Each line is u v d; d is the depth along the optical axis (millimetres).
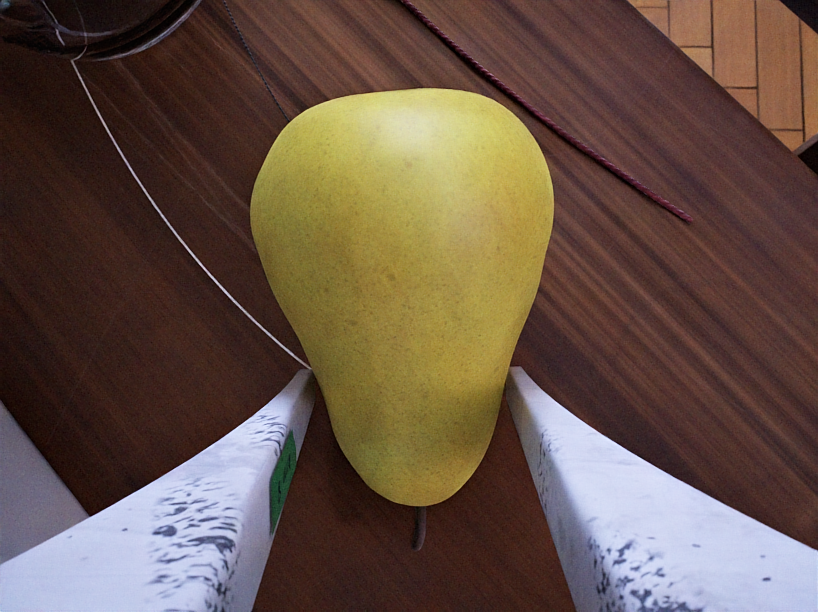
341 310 128
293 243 128
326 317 131
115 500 185
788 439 171
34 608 73
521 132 134
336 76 194
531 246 132
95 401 189
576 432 123
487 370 141
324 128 126
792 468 170
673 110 184
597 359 178
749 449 172
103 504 186
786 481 170
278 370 186
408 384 135
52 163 200
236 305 189
